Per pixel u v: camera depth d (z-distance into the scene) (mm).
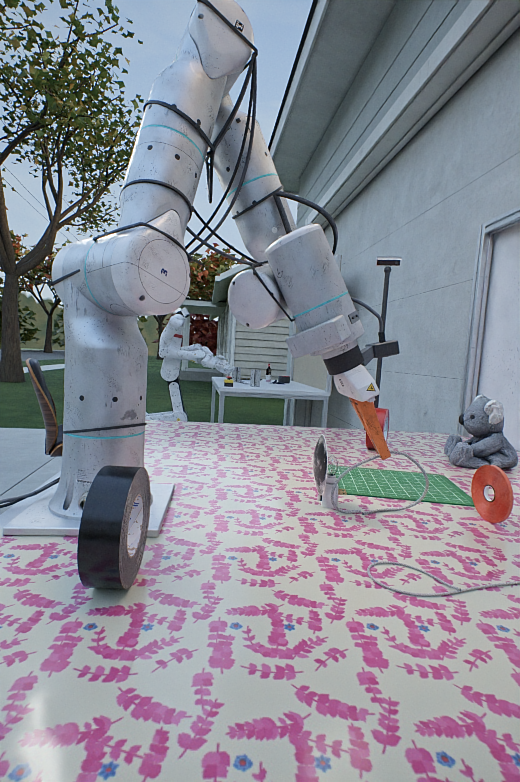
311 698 342
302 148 4374
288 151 4454
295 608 460
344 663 383
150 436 1307
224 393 3244
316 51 3008
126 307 603
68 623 415
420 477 1010
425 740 312
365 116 2982
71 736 299
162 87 628
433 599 496
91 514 429
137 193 599
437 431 2163
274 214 758
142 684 346
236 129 729
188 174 631
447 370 2112
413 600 491
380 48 2791
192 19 641
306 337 664
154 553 564
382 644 412
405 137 2594
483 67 1969
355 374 676
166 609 445
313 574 534
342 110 3542
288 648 397
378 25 2756
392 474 1021
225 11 646
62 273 643
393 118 2462
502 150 1806
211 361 3594
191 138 629
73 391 634
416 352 2417
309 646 402
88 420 630
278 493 837
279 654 389
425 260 2372
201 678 356
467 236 2002
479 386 1665
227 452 1156
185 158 624
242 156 737
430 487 933
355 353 689
